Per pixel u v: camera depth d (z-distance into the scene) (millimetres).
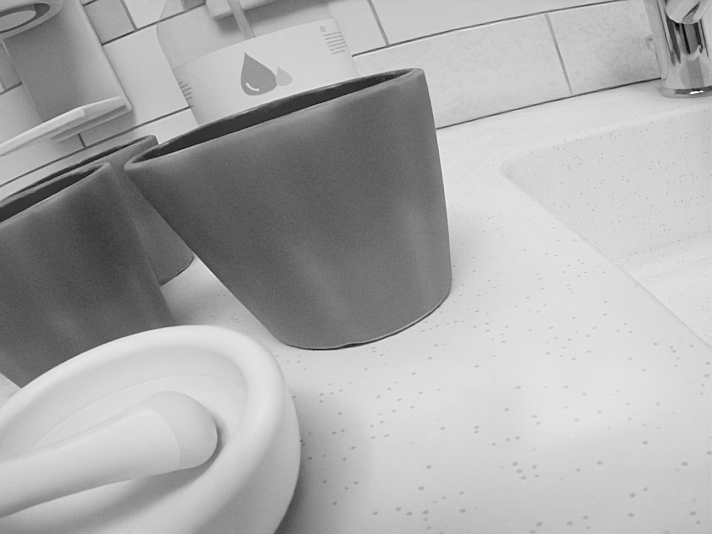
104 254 188
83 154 482
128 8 412
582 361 151
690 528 89
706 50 361
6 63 424
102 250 187
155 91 457
